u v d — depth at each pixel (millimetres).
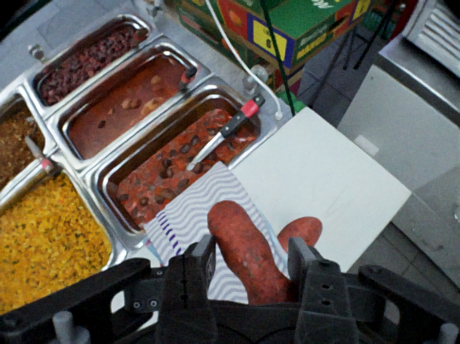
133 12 569
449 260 926
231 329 58
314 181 356
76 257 380
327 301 61
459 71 503
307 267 105
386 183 347
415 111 605
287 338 55
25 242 381
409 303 67
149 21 556
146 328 58
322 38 502
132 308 92
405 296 69
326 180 355
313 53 536
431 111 566
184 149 483
